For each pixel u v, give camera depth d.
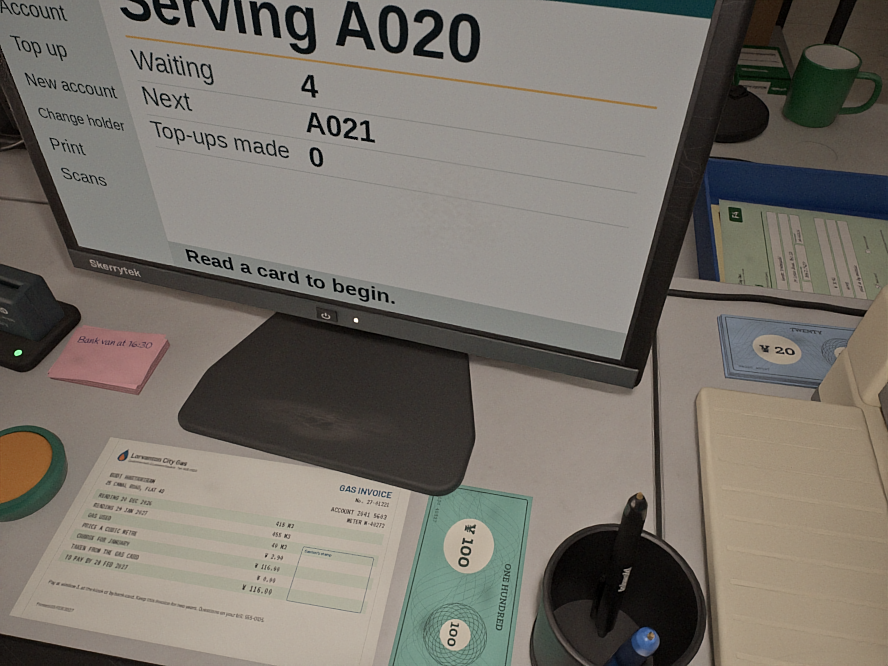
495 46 0.337
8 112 0.795
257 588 0.457
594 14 0.315
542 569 0.465
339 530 0.485
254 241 0.467
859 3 2.888
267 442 0.519
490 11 0.327
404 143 0.386
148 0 0.374
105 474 0.516
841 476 0.424
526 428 0.542
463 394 0.547
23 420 0.552
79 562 0.470
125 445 0.534
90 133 0.447
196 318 0.626
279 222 0.450
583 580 0.424
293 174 0.422
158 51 0.393
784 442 0.441
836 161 0.971
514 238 0.406
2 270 0.577
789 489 0.419
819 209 0.889
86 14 0.391
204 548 0.477
